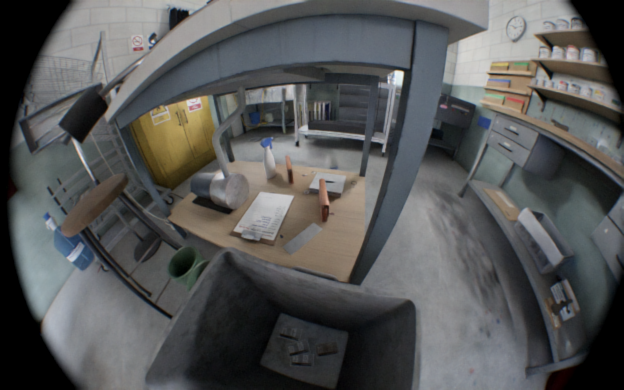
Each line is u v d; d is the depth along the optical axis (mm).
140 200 1082
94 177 313
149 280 507
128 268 507
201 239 809
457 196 1167
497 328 295
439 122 2254
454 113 1442
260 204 769
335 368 350
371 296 202
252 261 242
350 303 241
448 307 478
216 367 175
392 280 643
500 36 515
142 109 230
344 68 503
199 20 89
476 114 1329
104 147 595
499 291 439
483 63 953
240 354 265
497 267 558
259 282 316
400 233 877
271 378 267
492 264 585
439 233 850
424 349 358
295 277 225
